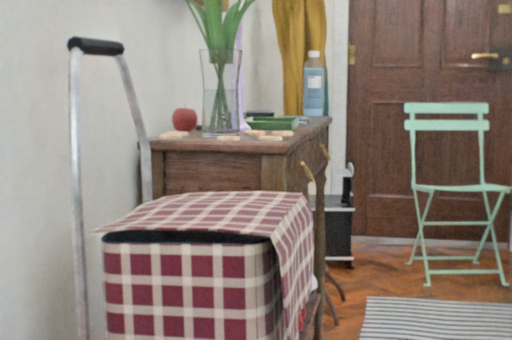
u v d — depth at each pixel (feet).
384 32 12.817
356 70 12.976
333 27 12.943
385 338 8.395
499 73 12.554
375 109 13.023
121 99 4.852
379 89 12.946
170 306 3.394
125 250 3.399
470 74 12.641
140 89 5.203
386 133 13.023
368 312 9.317
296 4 8.767
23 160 3.601
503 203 12.805
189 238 4.471
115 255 3.412
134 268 3.404
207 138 5.092
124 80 4.207
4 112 3.414
